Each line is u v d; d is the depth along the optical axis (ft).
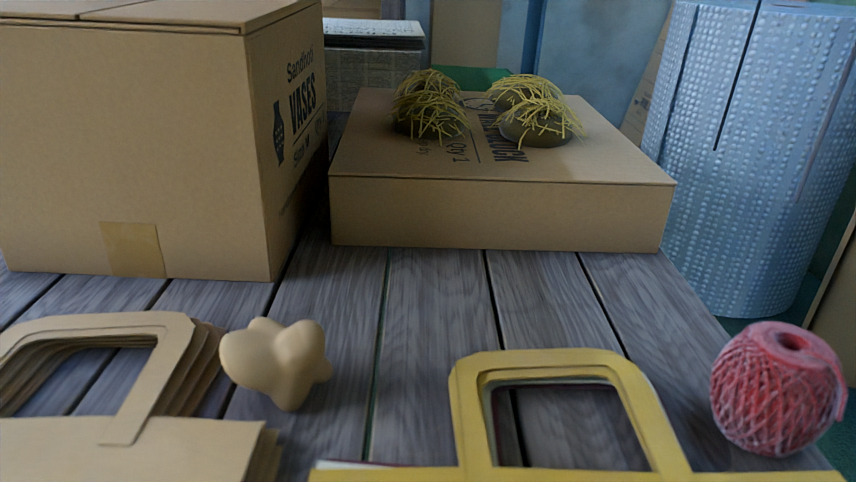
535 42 4.128
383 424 1.153
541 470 0.989
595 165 1.854
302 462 1.061
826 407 1.012
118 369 1.267
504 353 1.273
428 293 1.598
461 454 1.014
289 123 1.719
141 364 1.285
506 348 1.393
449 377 1.194
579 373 1.233
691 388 1.288
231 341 1.130
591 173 1.785
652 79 5.579
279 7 1.573
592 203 1.769
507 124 2.049
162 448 1.006
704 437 1.157
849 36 2.449
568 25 6.009
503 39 6.079
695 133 2.910
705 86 2.806
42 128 1.399
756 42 2.582
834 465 2.279
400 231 1.807
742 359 1.071
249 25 1.303
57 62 1.319
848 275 2.580
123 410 1.078
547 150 1.975
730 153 2.819
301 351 1.117
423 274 1.690
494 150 1.947
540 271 1.734
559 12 5.946
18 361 1.214
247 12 1.433
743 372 1.070
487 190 1.741
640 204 1.774
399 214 1.777
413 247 1.839
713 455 1.116
